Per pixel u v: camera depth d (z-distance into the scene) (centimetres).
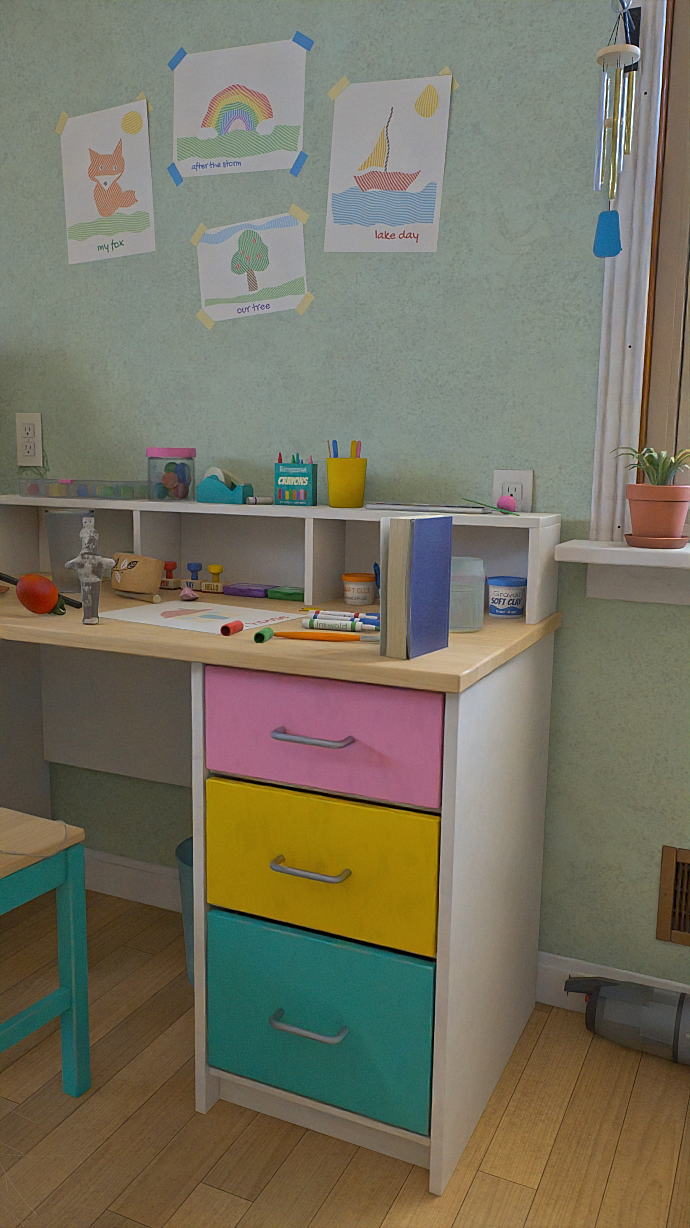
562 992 174.0
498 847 141.7
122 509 181.5
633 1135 141.9
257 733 131.6
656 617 159.4
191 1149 137.6
